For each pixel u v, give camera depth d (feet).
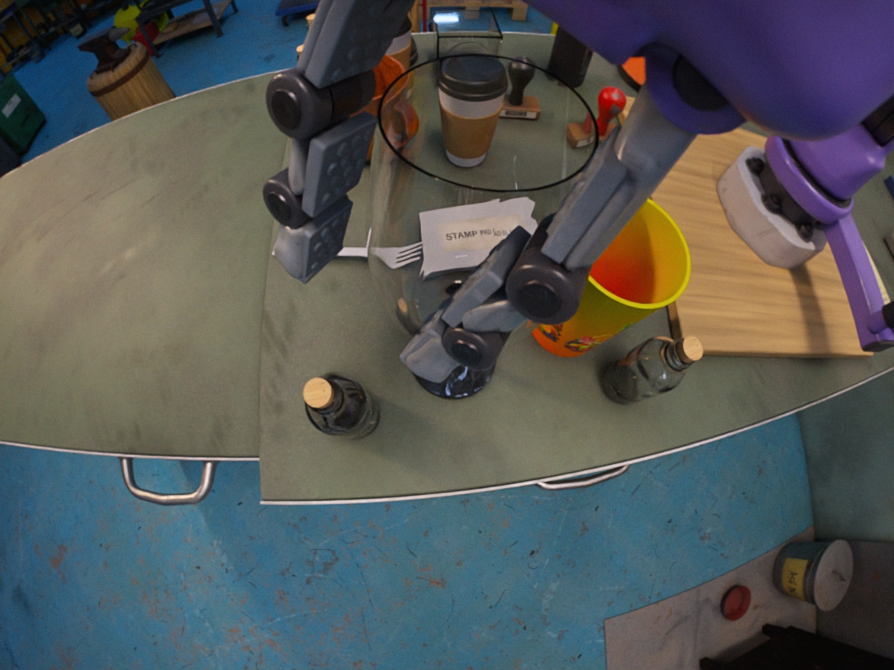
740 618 2.953
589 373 0.959
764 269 1.032
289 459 0.866
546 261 0.183
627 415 0.918
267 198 0.250
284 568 3.301
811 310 0.981
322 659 2.935
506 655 3.007
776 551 3.234
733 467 3.696
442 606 3.220
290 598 3.180
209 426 0.916
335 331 0.990
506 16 7.113
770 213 0.939
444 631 3.115
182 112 1.408
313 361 0.959
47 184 1.292
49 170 1.334
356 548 3.424
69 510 3.243
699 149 1.228
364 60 0.179
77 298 1.050
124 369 0.962
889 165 1.553
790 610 2.883
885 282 1.123
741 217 1.029
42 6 7.166
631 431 0.902
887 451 2.341
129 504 3.393
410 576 3.334
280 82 0.170
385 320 1.003
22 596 2.583
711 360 0.974
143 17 5.733
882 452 2.411
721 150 1.240
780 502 3.484
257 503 3.541
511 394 0.937
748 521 3.433
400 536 3.487
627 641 2.995
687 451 3.792
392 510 3.583
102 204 1.213
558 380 0.951
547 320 0.203
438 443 0.891
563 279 0.179
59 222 1.189
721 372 0.960
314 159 0.206
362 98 0.208
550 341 0.915
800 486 3.537
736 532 3.396
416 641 3.066
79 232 1.162
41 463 3.417
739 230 1.060
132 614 2.863
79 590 2.845
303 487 0.842
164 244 1.129
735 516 3.471
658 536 3.448
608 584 3.275
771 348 0.928
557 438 0.898
